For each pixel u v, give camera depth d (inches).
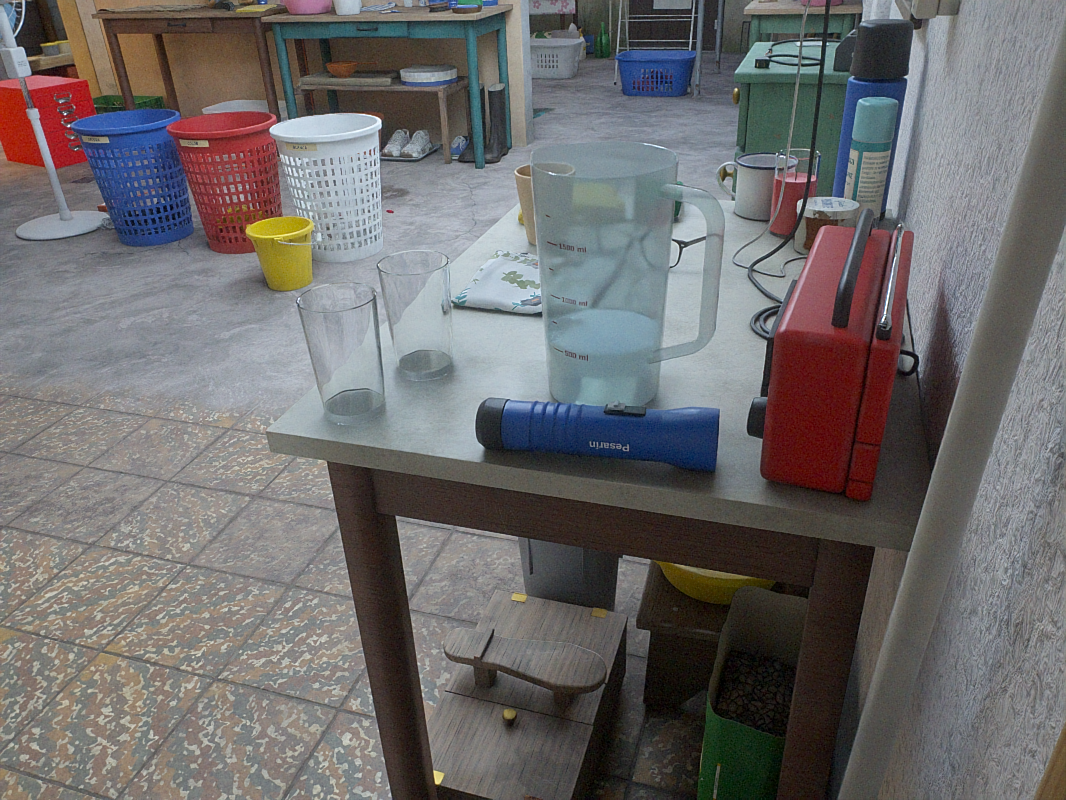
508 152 190.76
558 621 54.69
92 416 92.33
